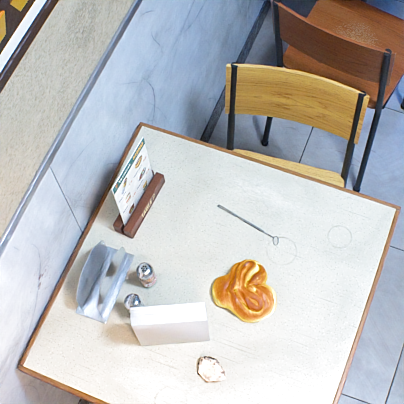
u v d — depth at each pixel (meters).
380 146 2.722
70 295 1.738
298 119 2.060
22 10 1.182
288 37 2.156
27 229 1.522
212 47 2.428
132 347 1.673
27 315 1.666
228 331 1.677
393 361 2.364
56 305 1.729
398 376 2.340
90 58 1.543
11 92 1.273
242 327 1.679
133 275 1.751
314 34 2.027
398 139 2.731
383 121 2.769
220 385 1.622
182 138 1.912
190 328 1.567
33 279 1.635
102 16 1.528
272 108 2.054
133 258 1.771
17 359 1.688
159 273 1.750
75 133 1.599
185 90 2.293
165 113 2.174
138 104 1.925
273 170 1.853
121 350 1.672
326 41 2.022
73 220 1.754
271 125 2.790
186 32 2.109
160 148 1.902
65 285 1.750
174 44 2.043
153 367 1.650
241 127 2.794
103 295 1.662
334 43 2.008
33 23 1.224
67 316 1.715
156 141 1.912
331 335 1.657
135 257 1.772
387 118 2.774
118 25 1.625
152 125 1.935
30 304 1.663
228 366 1.640
